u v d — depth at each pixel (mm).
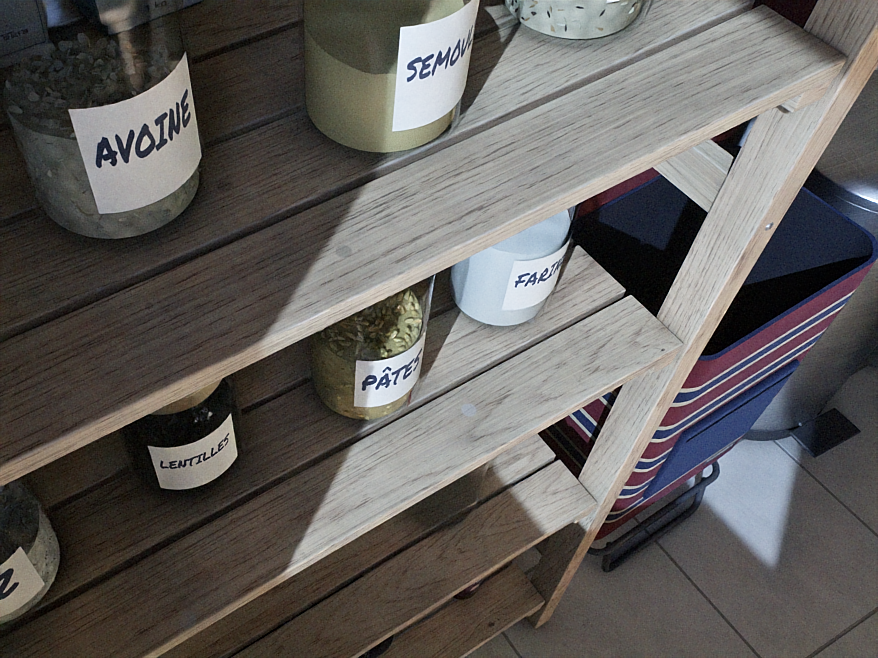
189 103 482
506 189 549
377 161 564
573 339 879
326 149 570
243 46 632
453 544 1115
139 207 494
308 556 747
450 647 1379
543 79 610
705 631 1520
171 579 735
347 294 500
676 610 1540
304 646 1042
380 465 797
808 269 1264
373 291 505
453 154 567
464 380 860
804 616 1538
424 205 541
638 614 1535
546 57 624
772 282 1325
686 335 871
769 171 711
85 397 460
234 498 777
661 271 1475
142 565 742
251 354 484
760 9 651
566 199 550
